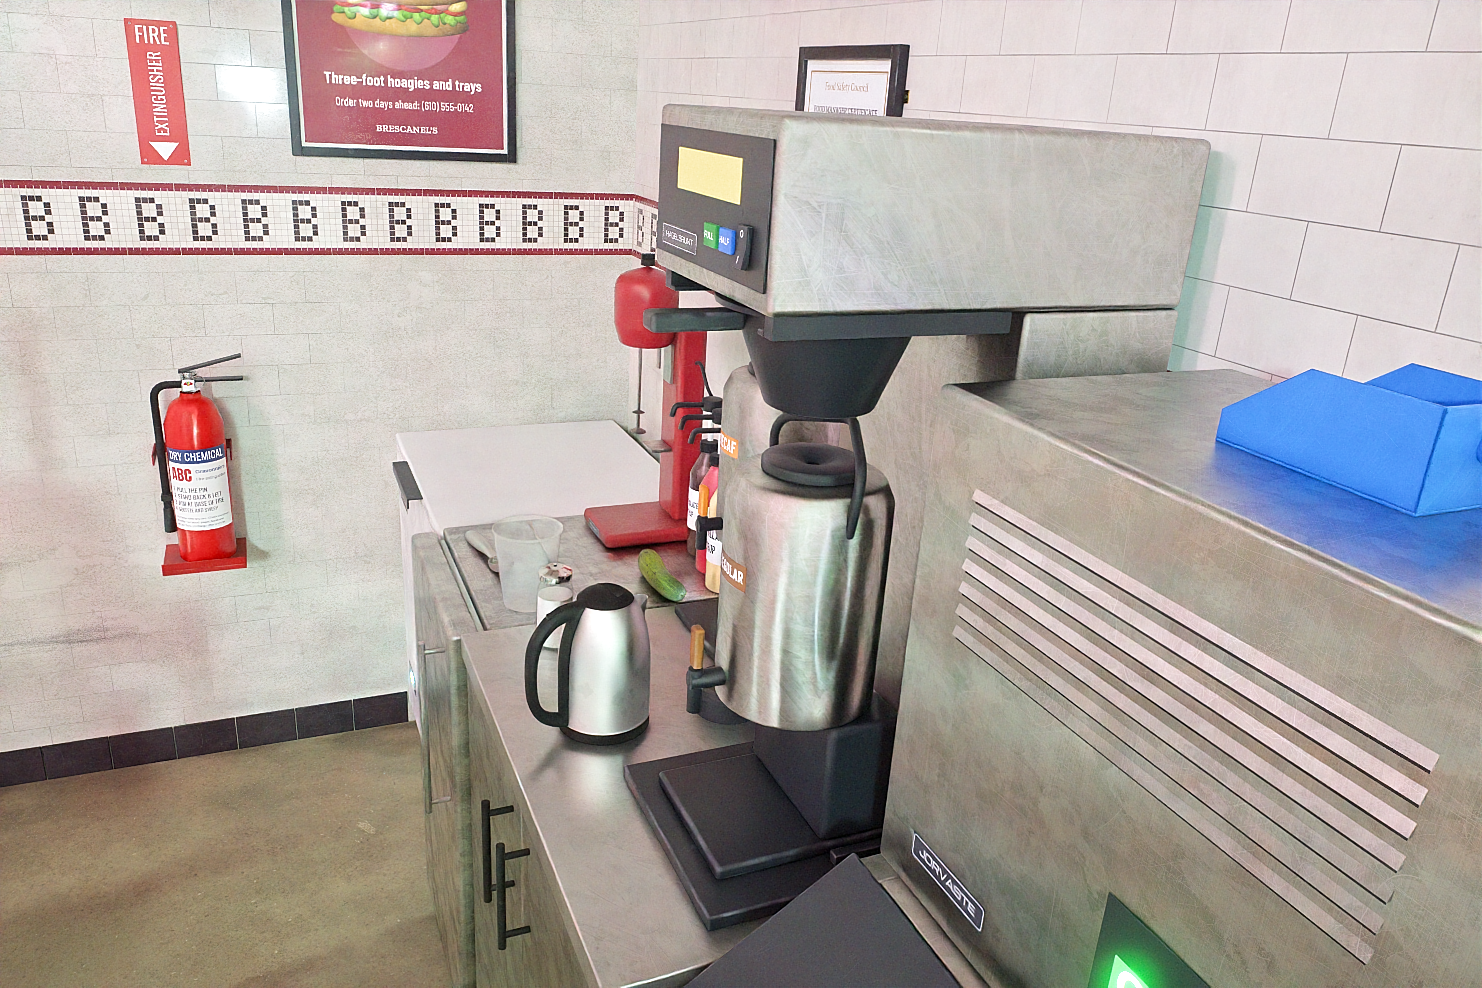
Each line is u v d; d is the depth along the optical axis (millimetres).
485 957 1878
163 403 2576
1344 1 990
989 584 927
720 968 1097
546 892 1339
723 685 1242
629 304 2010
